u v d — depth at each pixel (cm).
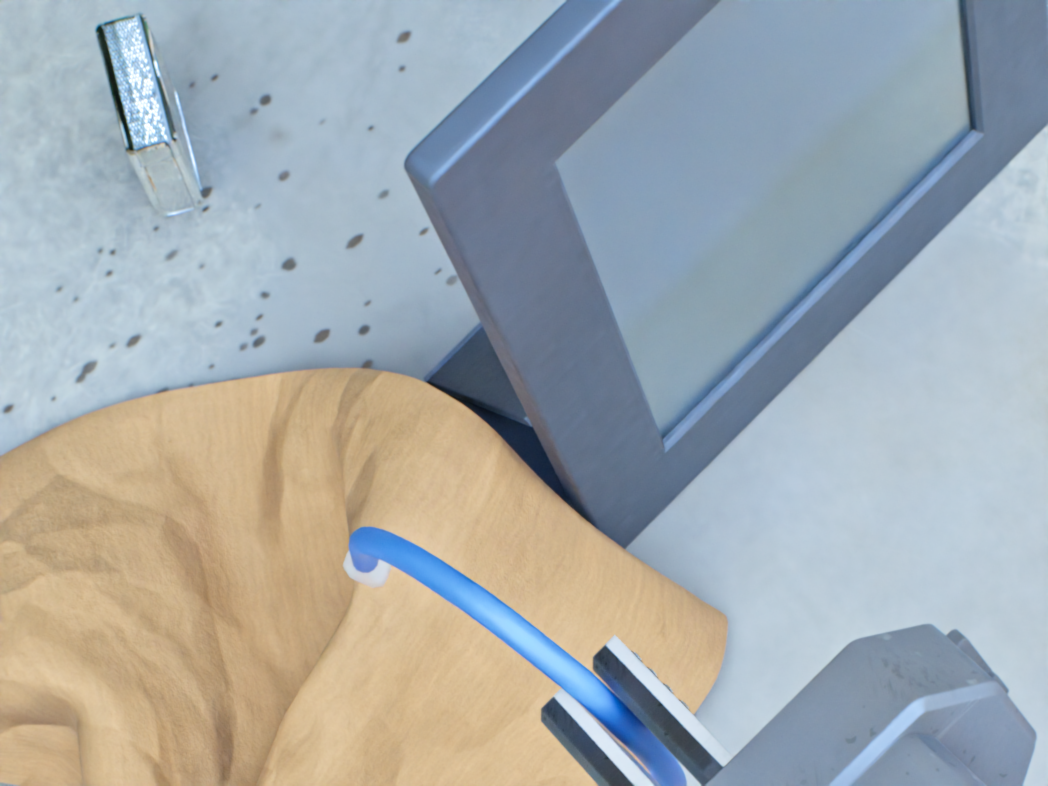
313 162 88.1
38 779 85.5
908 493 87.4
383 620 78.5
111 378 87.6
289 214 88.0
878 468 87.4
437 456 78.5
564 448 77.9
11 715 81.5
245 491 87.1
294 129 88.2
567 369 74.4
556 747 83.9
